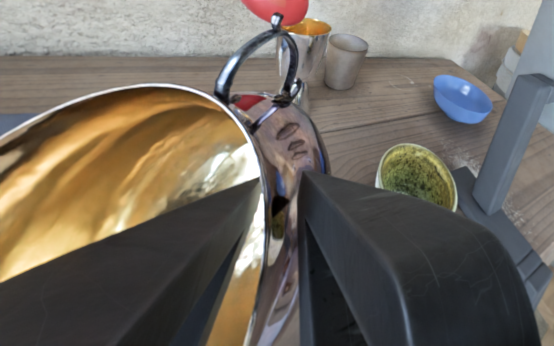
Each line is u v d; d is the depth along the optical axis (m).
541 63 0.267
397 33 0.629
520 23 0.944
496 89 0.747
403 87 0.482
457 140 0.366
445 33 0.728
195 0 0.389
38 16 0.306
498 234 0.228
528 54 0.282
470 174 0.292
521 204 0.283
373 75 0.497
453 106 0.384
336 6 0.521
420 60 0.661
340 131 0.316
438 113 0.425
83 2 0.326
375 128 0.341
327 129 0.314
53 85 0.263
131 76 0.308
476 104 0.457
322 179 0.068
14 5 0.292
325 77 0.417
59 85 0.265
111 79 0.294
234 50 0.439
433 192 0.228
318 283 0.052
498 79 0.724
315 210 0.058
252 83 0.362
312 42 0.286
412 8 0.637
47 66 0.286
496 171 0.241
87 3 0.329
